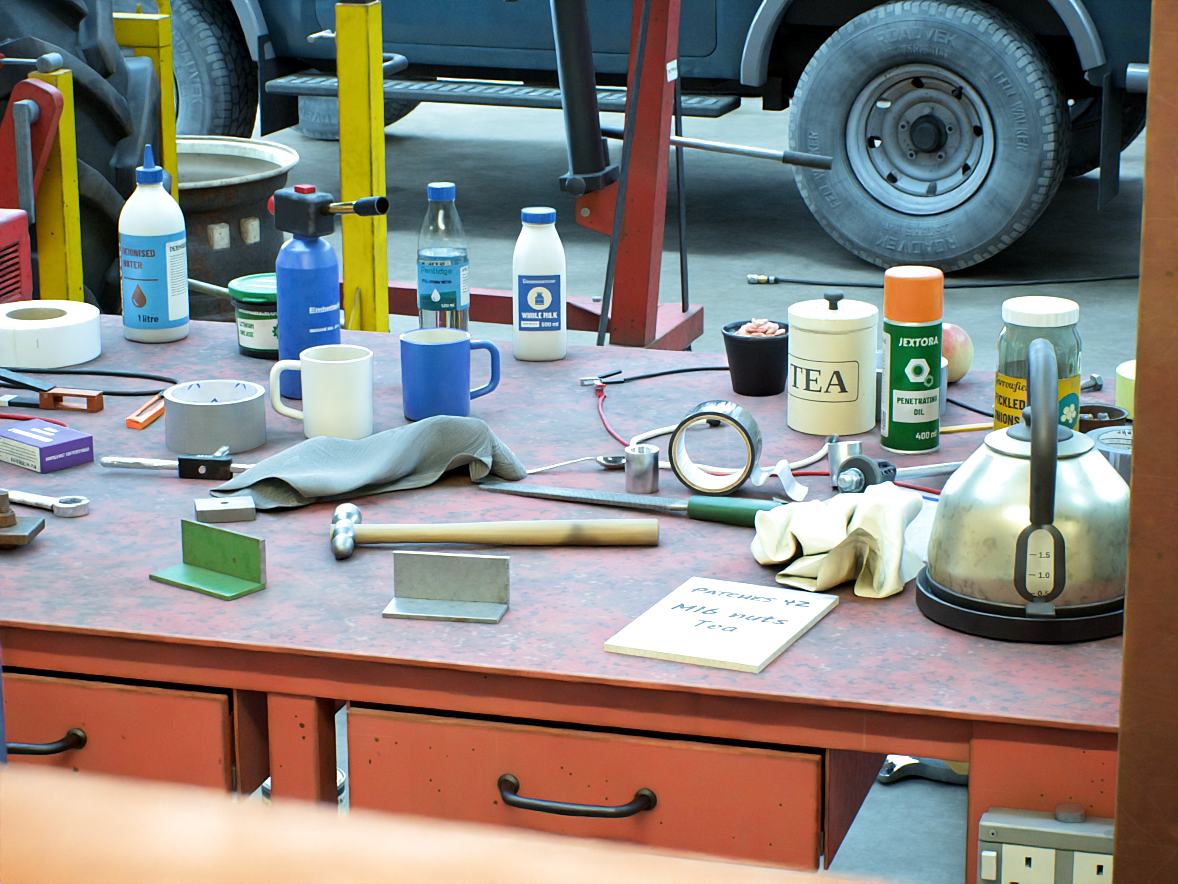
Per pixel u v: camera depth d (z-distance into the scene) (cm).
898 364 328.5
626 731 296.1
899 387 329.1
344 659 270.1
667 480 322.0
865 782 280.6
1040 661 265.8
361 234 592.3
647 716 266.0
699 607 278.8
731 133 1055.8
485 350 379.3
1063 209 917.7
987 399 353.7
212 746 278.4
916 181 830.4
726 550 297.9
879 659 266.7
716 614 276.8
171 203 382.2
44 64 543.5
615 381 362.3
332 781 281.7
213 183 682.6
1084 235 879.6
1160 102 132.5
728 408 315.5
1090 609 270.8
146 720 279.8
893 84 823.4
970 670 263.7
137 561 296.1
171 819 31.5
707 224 900.1
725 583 285.6
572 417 347.5
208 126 896.3
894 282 326.6
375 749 273.5
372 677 273.0
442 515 310.3
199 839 31.0
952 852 444.9
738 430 313.5
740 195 944.1
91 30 581.7
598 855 30.5
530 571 291.9
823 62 820.7
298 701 276.6
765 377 354.8
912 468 314.5
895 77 820.4
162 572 291.0
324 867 30.3
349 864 30.4
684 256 702.3
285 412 340.7
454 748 271.1
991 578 270.9
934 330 327.7
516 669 265.3
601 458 327.2
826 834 264.5
